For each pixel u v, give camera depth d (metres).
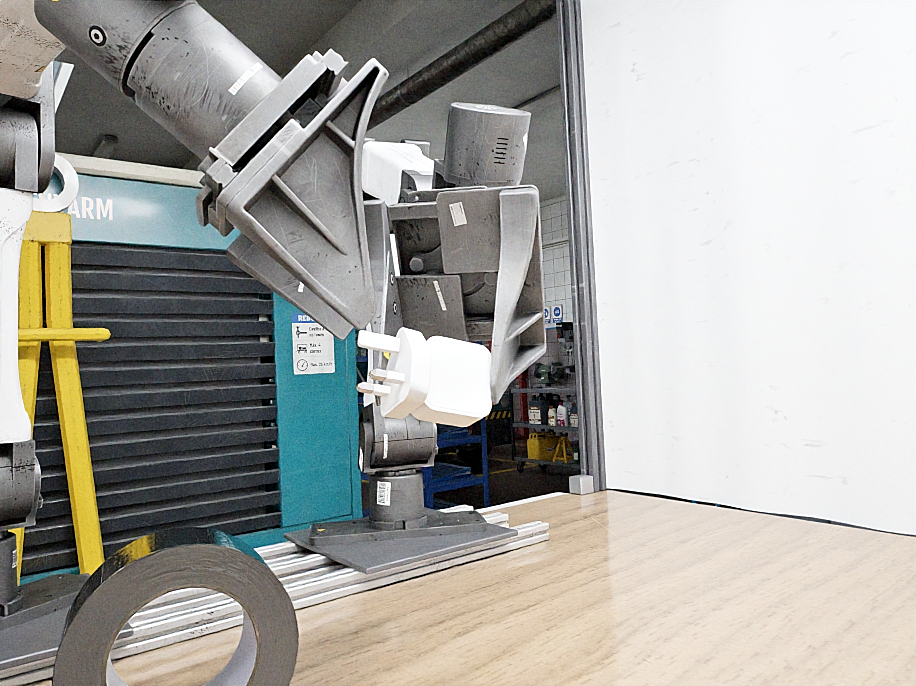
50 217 1.289
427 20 3.903
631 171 1.078
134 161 7.193
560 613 0.575
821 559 0.689
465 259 0.413
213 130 0.312
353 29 4.332
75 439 1.294
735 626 0.531
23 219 0.517
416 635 0.542
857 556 0.693
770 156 0.893
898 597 0.576
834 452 0.838
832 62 0.832
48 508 1.323
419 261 0.425
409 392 0.327
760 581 0.632
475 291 0.443
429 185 0.546
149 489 1.431
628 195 1.082
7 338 0.513
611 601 0.598
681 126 1.006
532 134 6.914
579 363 1.104
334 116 0.315
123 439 1.445
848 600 0.575
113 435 1.433
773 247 0.891
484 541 0.729
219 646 0.539
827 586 0.611
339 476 1.702
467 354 0.361
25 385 1.249
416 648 0.518
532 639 0.524
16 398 0.520
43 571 1.344
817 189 0.851
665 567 0.686
